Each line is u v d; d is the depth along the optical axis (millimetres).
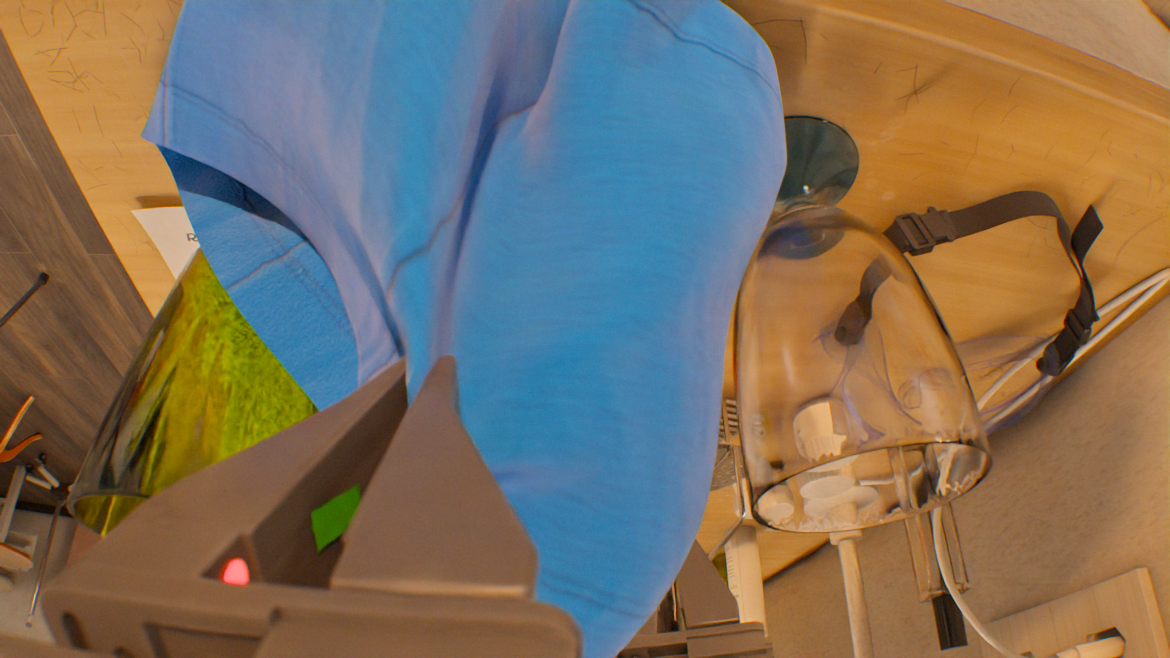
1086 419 413
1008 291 344
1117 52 258
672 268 155
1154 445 350
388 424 118
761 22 212
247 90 180
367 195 136
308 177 175
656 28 181
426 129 132
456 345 147
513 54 177
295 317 190
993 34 226
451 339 145
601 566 152
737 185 172
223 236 211
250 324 190
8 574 2800
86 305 1809
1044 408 458
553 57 200
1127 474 370
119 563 64
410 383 125
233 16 171
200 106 194
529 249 166
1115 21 288
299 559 84
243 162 201
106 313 1849
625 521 152
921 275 334
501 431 140
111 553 65
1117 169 256
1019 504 477
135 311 1846
